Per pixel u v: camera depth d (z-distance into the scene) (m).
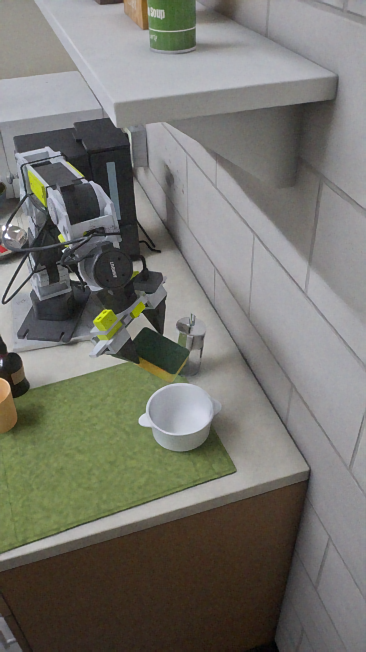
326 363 0.874
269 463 1.032
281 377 1.069
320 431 0.950
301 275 0.892
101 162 1.356
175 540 1.027
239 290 1.193
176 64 0.720
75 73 2.062
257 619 1.397
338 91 0.681
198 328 1.146
